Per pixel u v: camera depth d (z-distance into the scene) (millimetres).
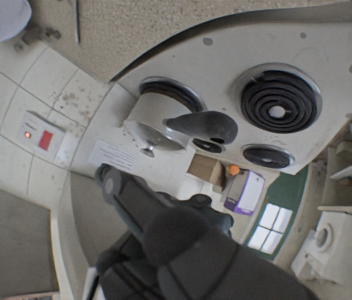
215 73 165
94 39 146
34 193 203
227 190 717
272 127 186
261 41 78
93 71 271
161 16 91
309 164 1287
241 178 555
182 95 243
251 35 79
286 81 92
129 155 406
